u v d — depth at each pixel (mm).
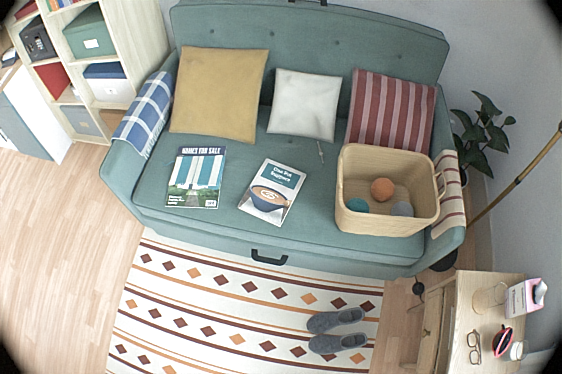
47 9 817
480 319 714
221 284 1357
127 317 1239
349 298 1322
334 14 965
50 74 1330
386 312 1282
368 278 1369
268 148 1222
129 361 1118
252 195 1094
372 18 954
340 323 1195
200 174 1131
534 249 879
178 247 1445
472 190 1591
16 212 1506
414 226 892
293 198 1088
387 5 1032
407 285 1346
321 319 1223
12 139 1508
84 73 1228
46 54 1081
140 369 1103
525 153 1054
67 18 987
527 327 754
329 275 1382
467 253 1413
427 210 932
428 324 926
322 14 971
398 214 986
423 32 936
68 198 1580
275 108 1208
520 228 1027
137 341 1180
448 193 936
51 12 826
